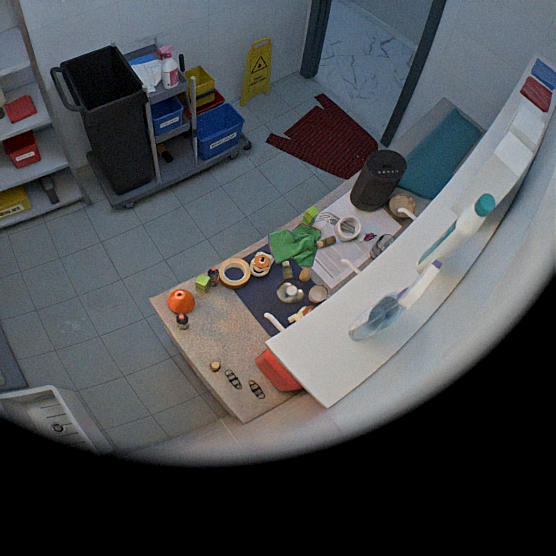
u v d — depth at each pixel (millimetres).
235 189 2546
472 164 868
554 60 1357
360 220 1379
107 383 1396
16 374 1309
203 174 2655
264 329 1040
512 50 1621
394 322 560
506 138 657
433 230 730
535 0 1407
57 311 1758
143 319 1774
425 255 631
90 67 2187
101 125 1923
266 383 859
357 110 3100
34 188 2348
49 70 2155
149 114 2025
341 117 3027
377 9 4044
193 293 1174
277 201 2451
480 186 671
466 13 1866
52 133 2300
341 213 1418
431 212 773
